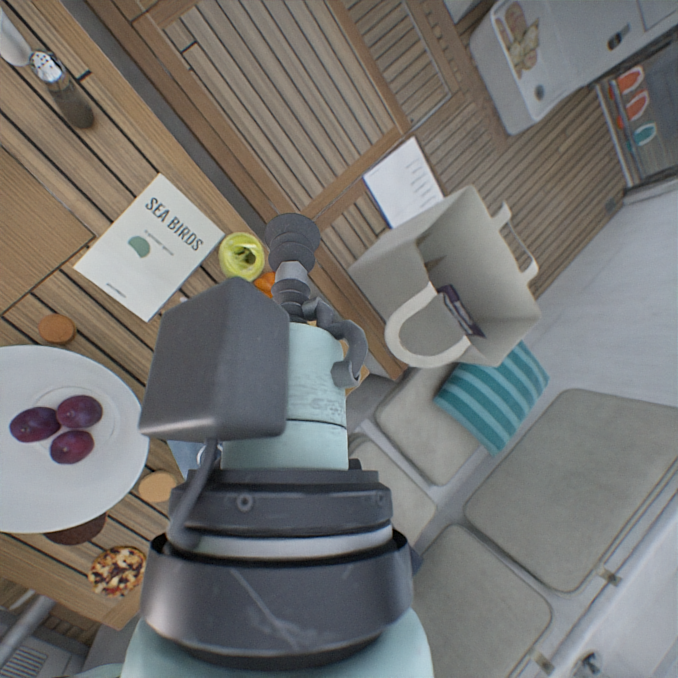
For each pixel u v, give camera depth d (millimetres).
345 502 59
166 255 433
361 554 60
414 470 1088
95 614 496
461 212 617
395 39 1212
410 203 869
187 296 463
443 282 818
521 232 1562
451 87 1318
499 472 1034
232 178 722
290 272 108
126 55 646
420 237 735
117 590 492
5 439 394
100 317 433
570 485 871
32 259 399
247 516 55
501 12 1285
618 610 704
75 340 428
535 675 694
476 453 1168
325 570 50
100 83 392
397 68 1233
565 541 791
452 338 714
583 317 1359
